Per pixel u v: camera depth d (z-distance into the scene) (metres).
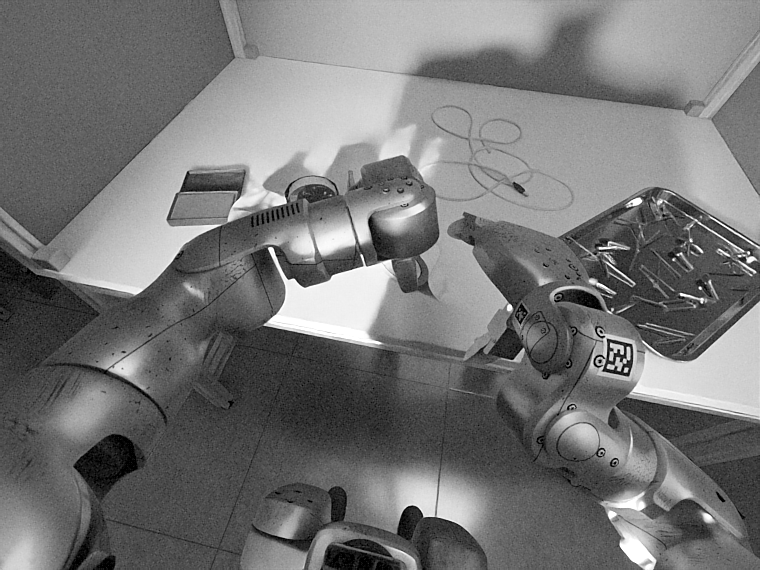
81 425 0.146
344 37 0.909
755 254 0.604
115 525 1.018
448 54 0.893
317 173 0.700
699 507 0.230
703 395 0.464
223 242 0.237
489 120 0.824
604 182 0.714
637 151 0.780
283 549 0.429
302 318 0.510
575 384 0.197
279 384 1.271
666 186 0.713
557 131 0.816
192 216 0.601
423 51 0.899
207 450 1.139
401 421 1.211
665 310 0.536
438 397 1.263
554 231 0.629
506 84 0.923
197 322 0.225
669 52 0.803
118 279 0.539
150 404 0.171
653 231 0.636
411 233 0.256
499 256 0.267
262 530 0.449
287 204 0.263
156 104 0.740
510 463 1.147
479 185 0.695
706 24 0.752
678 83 0.847
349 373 1.303
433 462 1.141
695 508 0.231
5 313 1.369
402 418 1.217
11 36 0.480
